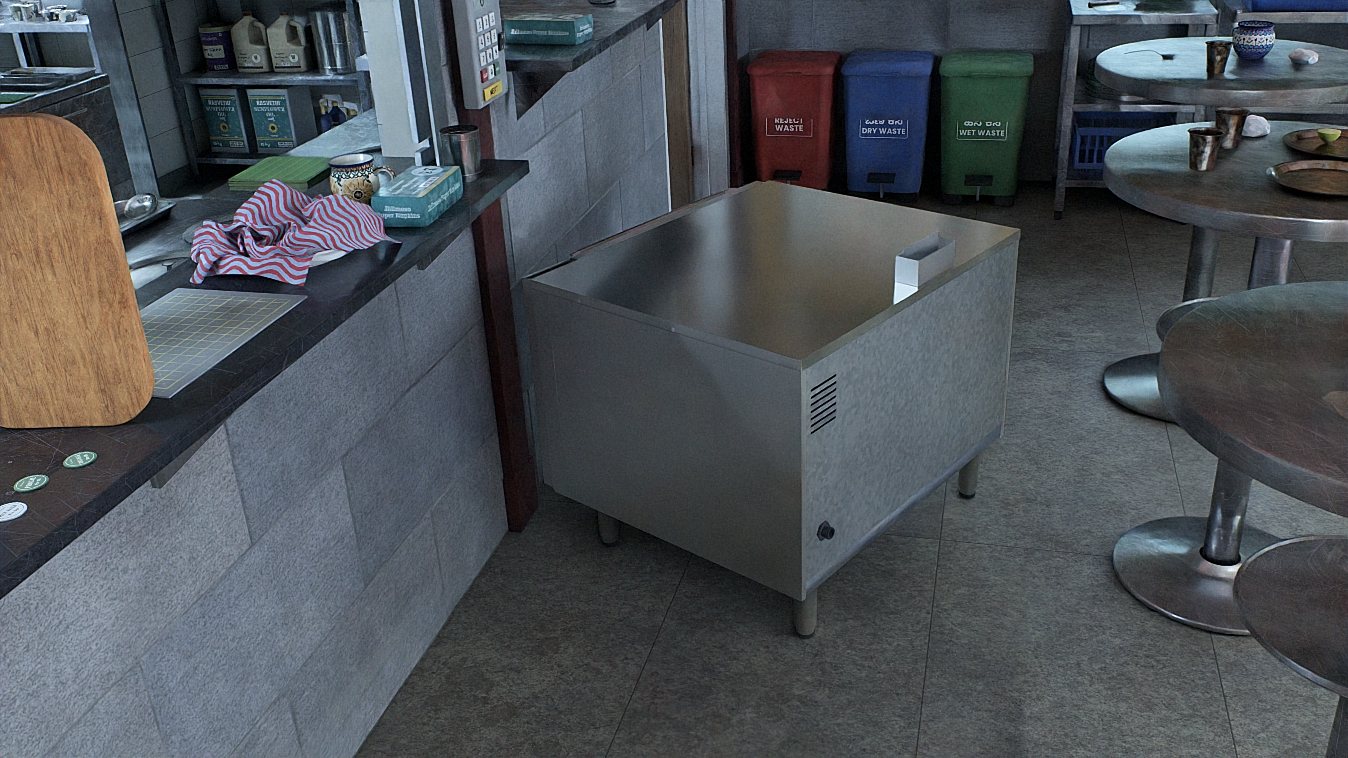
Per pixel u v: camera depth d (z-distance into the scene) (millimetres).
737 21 5451
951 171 5344
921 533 3076
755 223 3070
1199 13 4664
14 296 1479
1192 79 3103
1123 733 2406
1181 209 2255
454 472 2826
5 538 1323
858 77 5253
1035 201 5406
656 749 2428
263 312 1877
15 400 1540
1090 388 3751
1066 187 5566
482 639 2773
